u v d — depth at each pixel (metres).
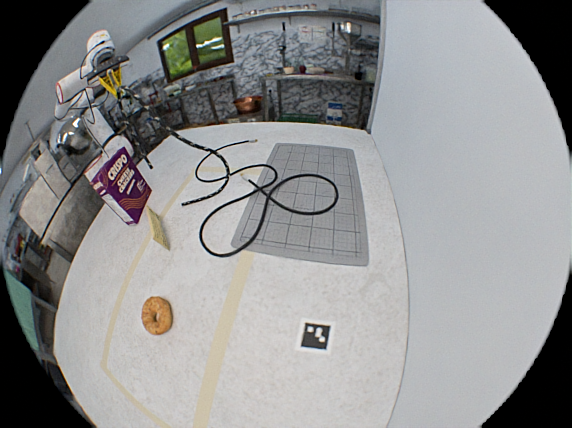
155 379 0.145
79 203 0.480
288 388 0.170
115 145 0.429
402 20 0.160
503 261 0.063
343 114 1.979
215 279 0.302
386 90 0.427
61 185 0.311
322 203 0.407
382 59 0.389
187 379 0.165
